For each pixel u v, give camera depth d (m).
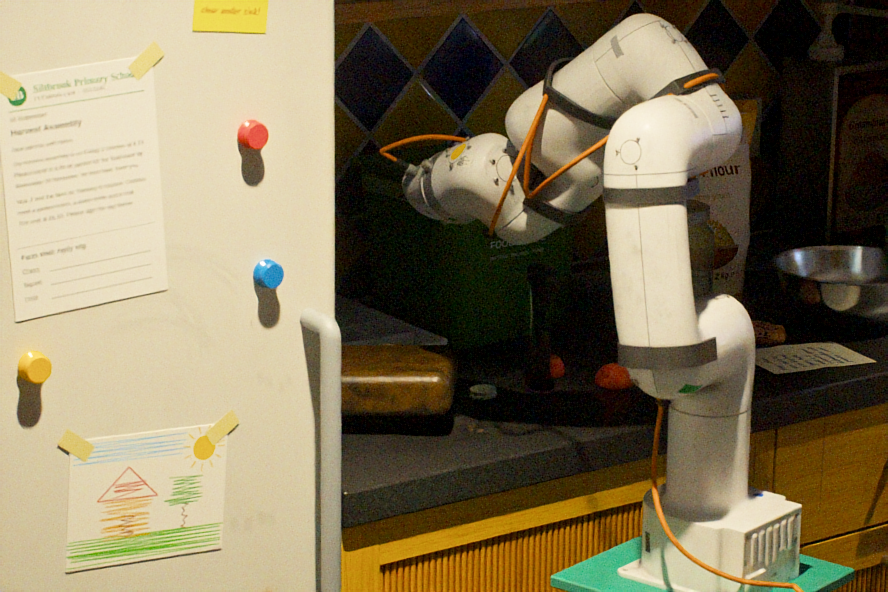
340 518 2.238
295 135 2.172
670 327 2.191
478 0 2.645
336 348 2.191
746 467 2.336
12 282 2.034
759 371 2.815
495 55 3.151
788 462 2.769
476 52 3.130
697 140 2.197
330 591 2.249
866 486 2.858
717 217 3.029
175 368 2.149
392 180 2.883
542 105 2.307
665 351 2.196
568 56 3.223
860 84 3.348
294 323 2.215
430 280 2.870
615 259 2.207
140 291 2.110
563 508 2.578
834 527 2.840
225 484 2.208
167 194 2.106
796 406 2.740
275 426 2.228
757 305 3.110
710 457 2.309
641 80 2.263
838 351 2.900
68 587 2.133
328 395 2.201
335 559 2.243
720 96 2.264
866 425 2.835
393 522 2.444
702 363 2.210
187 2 2.077
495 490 2.499
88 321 2.087
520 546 2.558
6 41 1.984
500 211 2.354
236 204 2.150
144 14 2.055
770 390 2.740
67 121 2.032
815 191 3.374
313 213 2.202
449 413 2.642
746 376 2.307
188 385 2.161
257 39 2.127
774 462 2.760
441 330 2.877
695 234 3.024
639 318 2.200
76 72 2.027
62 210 2.047
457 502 2.489
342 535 2.408
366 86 3.039
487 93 3.157
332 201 2.213
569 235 2.943
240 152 2.141
